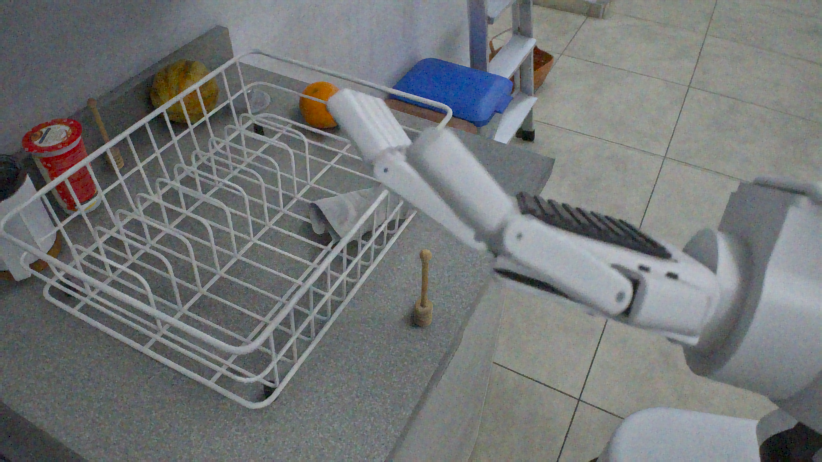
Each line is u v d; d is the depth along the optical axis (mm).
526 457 1496
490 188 154
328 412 591
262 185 704
